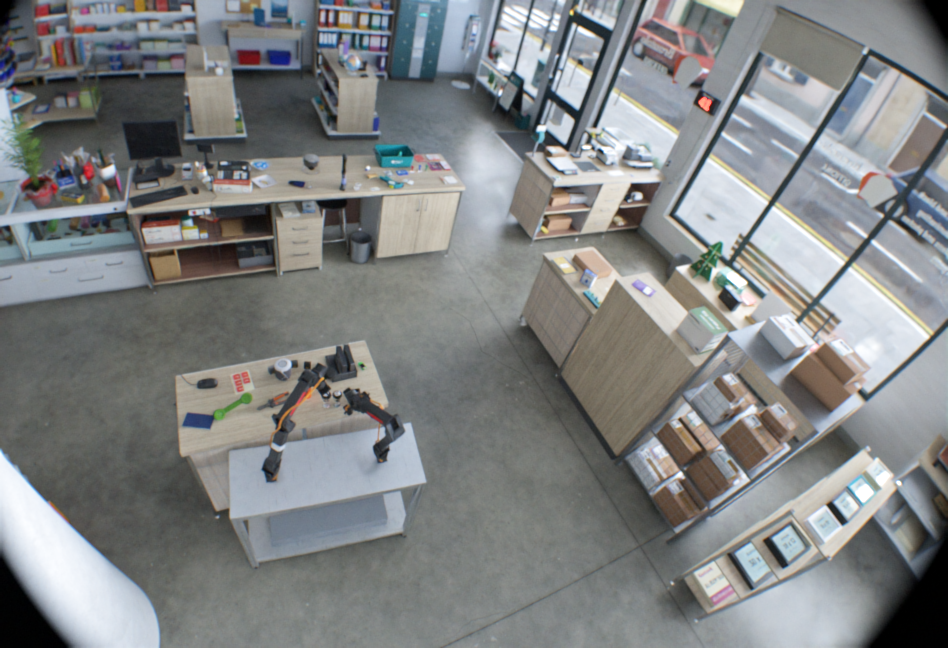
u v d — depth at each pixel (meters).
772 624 3.027
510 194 6.813
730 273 5.316
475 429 3.808
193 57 5.936
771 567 2.464
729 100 5.268
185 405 2.431
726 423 2.839
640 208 6.594
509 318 4.865
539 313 4.517
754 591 2.562
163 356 3.655
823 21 4.103
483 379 4.203
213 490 2.630
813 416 2.374
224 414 2.415
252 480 2.294
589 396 4.003
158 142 3.683
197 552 2.695
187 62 5.776
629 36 6.474
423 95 8.980
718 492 2.942
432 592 2.848
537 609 2.889
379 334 4.333
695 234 6.065
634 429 3.568
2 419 2.903
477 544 3.135
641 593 3.080
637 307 3.371
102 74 6.948
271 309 4.276
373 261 5.074
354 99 6.593
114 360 3.514
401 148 4.901
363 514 2.890
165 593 2.477
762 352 2.686
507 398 4.105
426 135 7.678
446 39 9.525
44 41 6.162
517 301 5.092
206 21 7.442
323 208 4.582
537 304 4.523
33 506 1.373
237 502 2.196
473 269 5.341
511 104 8.595
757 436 2.694
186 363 3.662
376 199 4.686
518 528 3.276
